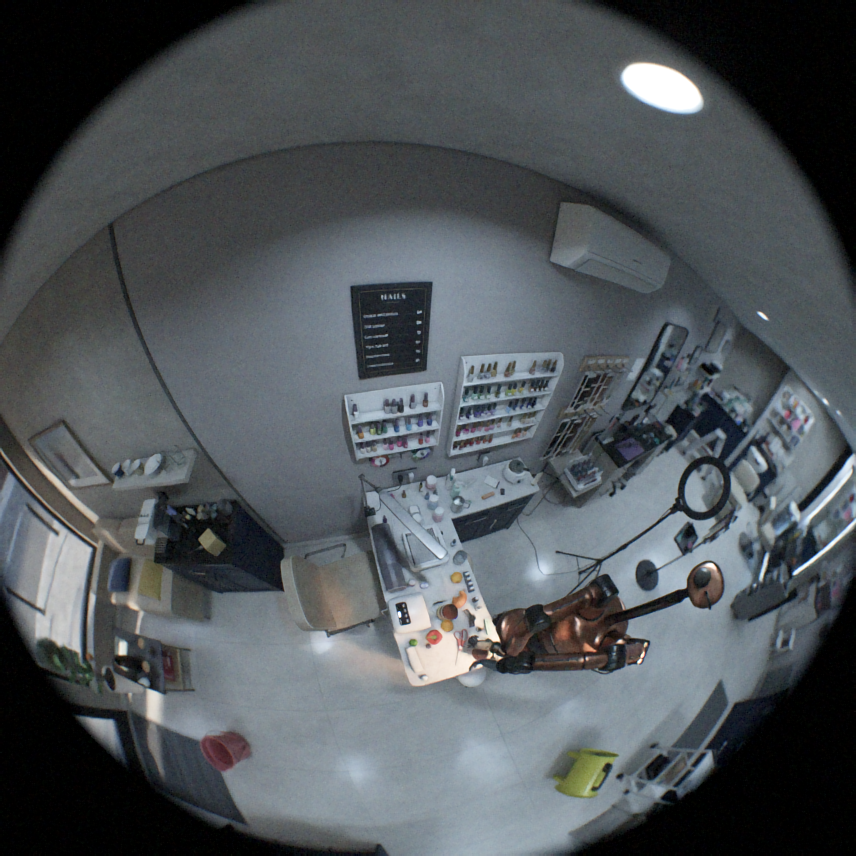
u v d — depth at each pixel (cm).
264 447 116.6
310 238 64.2
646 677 93.1
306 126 29.0
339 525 192.9
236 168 37.6
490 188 65.3
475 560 204.2
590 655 45.3
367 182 56.4
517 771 55.6
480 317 103.9
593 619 74.9
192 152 19.2
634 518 227.2
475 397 129.8
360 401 115.1
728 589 121.8
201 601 126.9
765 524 119.4
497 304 101.3
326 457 135.0
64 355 33.3
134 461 80.0
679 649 99.9
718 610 109.4
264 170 42.3
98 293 34.3
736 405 265.7
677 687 67.4
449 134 40.7
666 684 76.9
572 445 210.7
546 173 59.4
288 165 44.2
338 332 90.9
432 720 100.8
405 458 155.5
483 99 20.7
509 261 88.2
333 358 97.7
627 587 169.4
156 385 72.2
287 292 74.0
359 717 98.5
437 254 80.5
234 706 77.1
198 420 92.2
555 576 189.3
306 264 69.8
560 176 57.8
